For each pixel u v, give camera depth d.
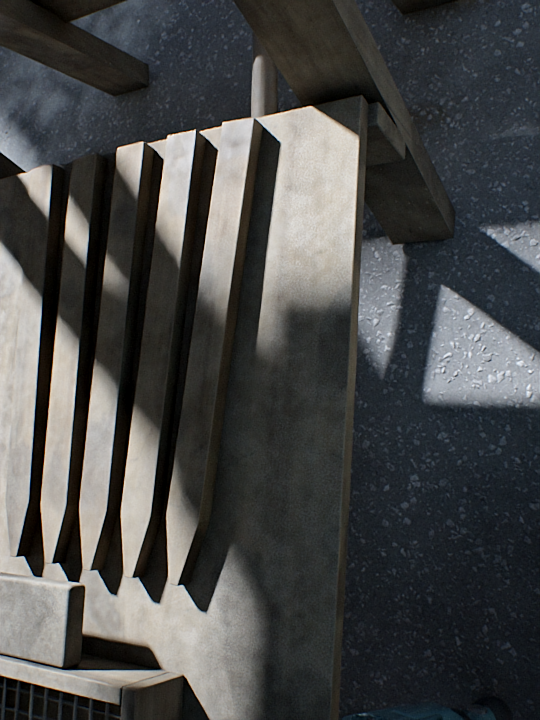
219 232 0.688
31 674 0.649
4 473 0.813
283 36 0.622
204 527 0.655
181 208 0.718
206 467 0.651
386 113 0.683
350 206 0.641
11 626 0.680
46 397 0.794
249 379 0.665
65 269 0.790
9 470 0.782
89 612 0.716
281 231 0.675
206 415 0.660
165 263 0.716
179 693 0.638
